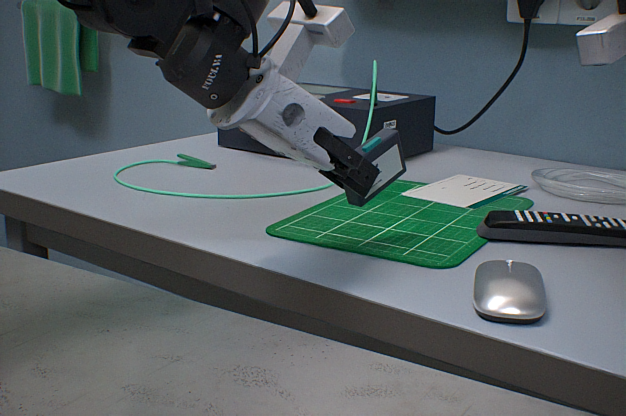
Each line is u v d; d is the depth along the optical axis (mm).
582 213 941
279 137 657
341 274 729
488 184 1054
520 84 1250
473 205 951
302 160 699
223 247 798
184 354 516
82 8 563
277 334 548
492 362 609
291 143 661
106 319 568
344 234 836
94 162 1166
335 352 522
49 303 594
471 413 450
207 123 1708
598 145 1192
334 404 457
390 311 660
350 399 463
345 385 479
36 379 480
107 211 917
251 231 852
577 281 721
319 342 536
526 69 1239
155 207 937
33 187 1019
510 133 1277
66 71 1826
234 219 894
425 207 944
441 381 486
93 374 488
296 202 968
